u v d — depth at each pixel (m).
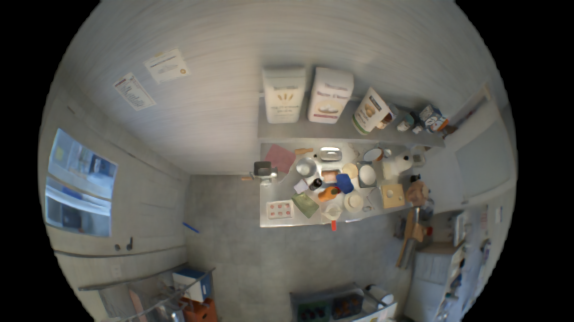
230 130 0.980
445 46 0.179
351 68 0.507
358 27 0.317
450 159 1.056
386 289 1.300
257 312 1.296
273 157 1.092
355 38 0.365
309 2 0.261
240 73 0.552
